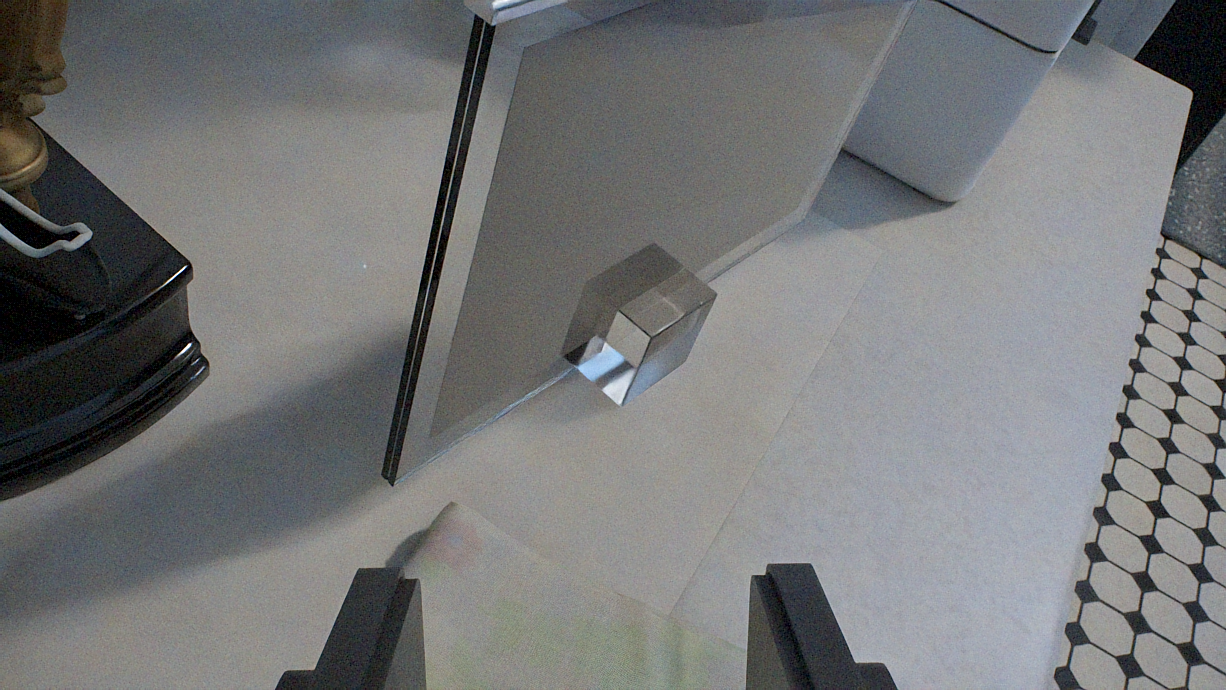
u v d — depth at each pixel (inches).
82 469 9.41
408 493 10.15
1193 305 62.00
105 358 9.22
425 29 15.21
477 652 9.06
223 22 14.05
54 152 9.94
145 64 13.10
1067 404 13.69
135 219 9.68
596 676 9.27
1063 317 14.90
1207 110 53.37
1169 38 52.31
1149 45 52.89
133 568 8.95
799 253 14.20
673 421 11.66
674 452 11.38
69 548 8.92
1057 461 12.94
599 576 10.13
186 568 9.08
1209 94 52.92
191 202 11.82
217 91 13.14
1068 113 18.93
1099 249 16.30
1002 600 11.30
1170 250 65.29
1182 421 54.68
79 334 8.73
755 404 12.16
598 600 9.74
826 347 13.14
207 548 9.25
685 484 11.14
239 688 8.55
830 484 11.70
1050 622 11.28
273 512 9.64
